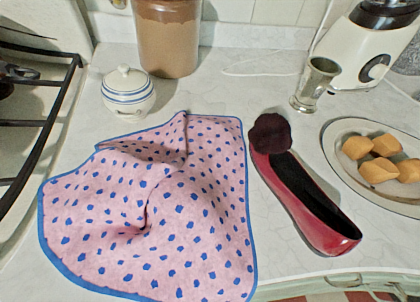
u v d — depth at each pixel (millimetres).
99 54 587
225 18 656
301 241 338
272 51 719
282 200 361
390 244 355
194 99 520
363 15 510
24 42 557
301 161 439
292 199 340
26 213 346
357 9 523
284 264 314
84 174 343
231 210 343
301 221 328
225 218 320
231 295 289
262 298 849
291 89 595
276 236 338
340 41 546
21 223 337
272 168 404
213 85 564
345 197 398
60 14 518
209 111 500
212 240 290
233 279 288
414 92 647
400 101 616
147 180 292
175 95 520
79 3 581
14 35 548
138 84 393
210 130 426
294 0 650
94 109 459
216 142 409
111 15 582
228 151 399
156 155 391
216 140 412
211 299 284
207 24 633
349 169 440
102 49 604
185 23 464
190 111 492
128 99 387
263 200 374
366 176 420
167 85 540
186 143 397
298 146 464
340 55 546
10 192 335
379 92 637
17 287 274
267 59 682
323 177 421
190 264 284
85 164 359
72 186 341
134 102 392
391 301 1149
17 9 516
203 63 623
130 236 289
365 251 342
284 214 363
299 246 333
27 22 530
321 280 486
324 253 310
